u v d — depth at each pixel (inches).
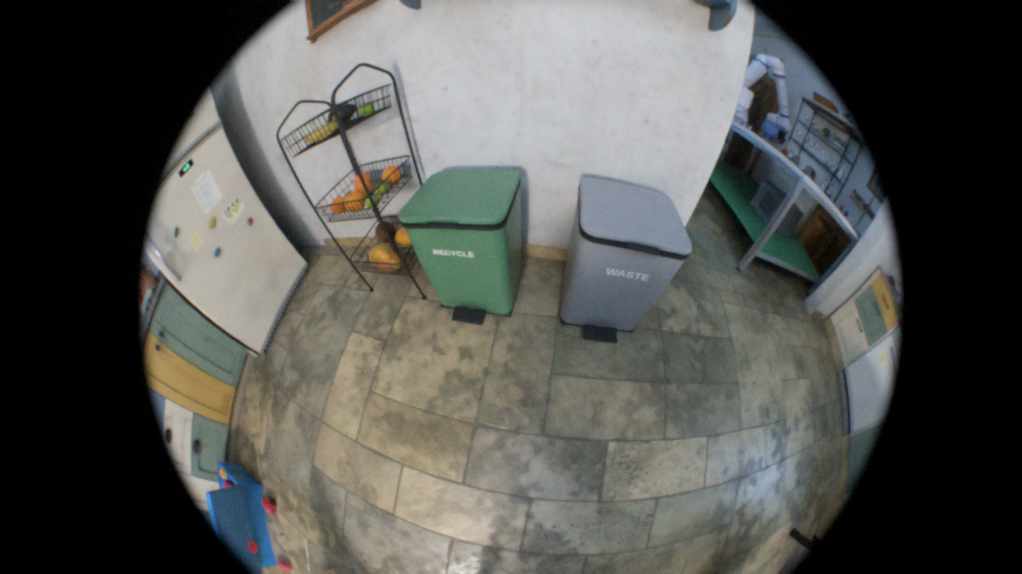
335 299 41.04
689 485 21.90
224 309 20.19
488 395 31.69
